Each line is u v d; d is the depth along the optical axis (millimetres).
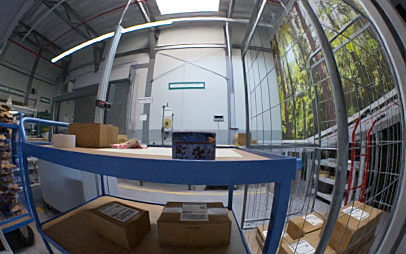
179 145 278
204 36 4128
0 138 263
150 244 393
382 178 702
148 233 462
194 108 3993
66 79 4295
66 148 347
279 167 199
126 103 3960
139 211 474
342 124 194
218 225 413
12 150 456
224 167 203
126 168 207
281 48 3400
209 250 385
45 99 3669
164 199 2027
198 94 4012
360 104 1170
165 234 404
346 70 1339
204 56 4079
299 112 2943
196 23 4099
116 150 437
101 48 4281
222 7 3351
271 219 211
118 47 4241
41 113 3135
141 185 2569
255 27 643
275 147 954
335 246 305
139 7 2593
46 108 3797
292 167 198
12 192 308
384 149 736
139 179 206
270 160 201
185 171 204
